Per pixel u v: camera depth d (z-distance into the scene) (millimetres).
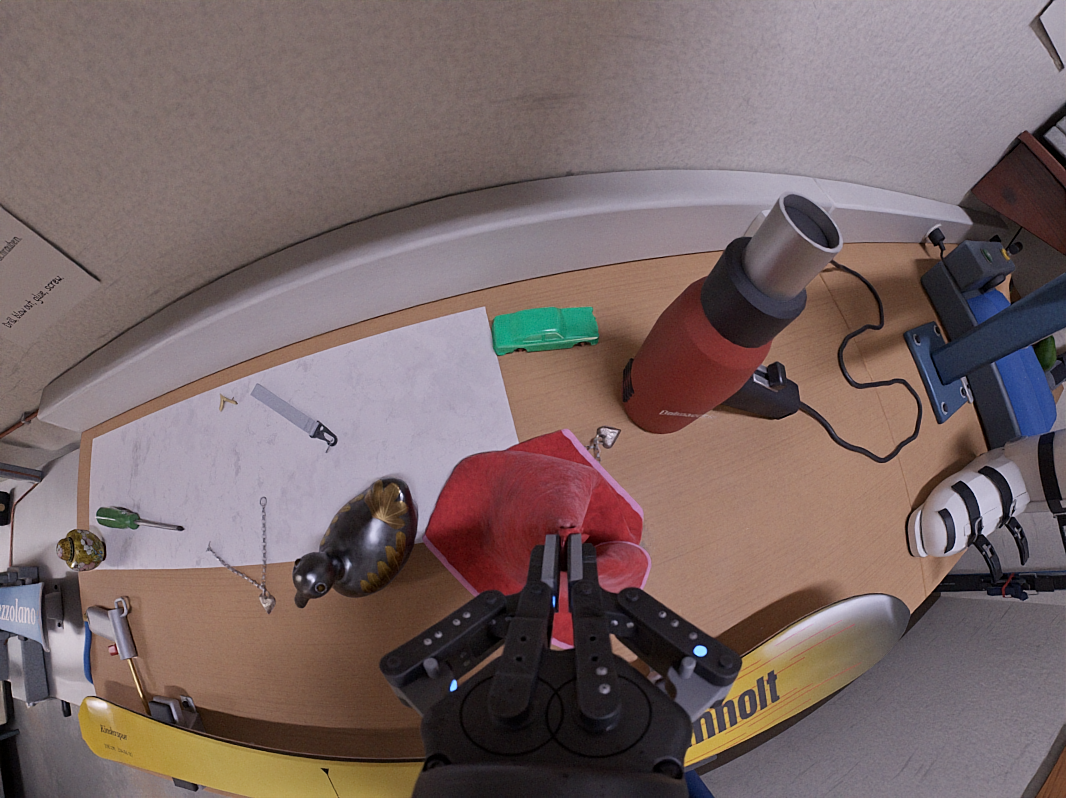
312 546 299
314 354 365
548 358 365
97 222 157
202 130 158
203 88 131
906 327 396
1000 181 291
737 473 327
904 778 295
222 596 271
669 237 372
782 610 277
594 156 317
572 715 81
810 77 218
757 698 204
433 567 299
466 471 305
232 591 275
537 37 189
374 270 309
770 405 299
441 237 301
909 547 282
